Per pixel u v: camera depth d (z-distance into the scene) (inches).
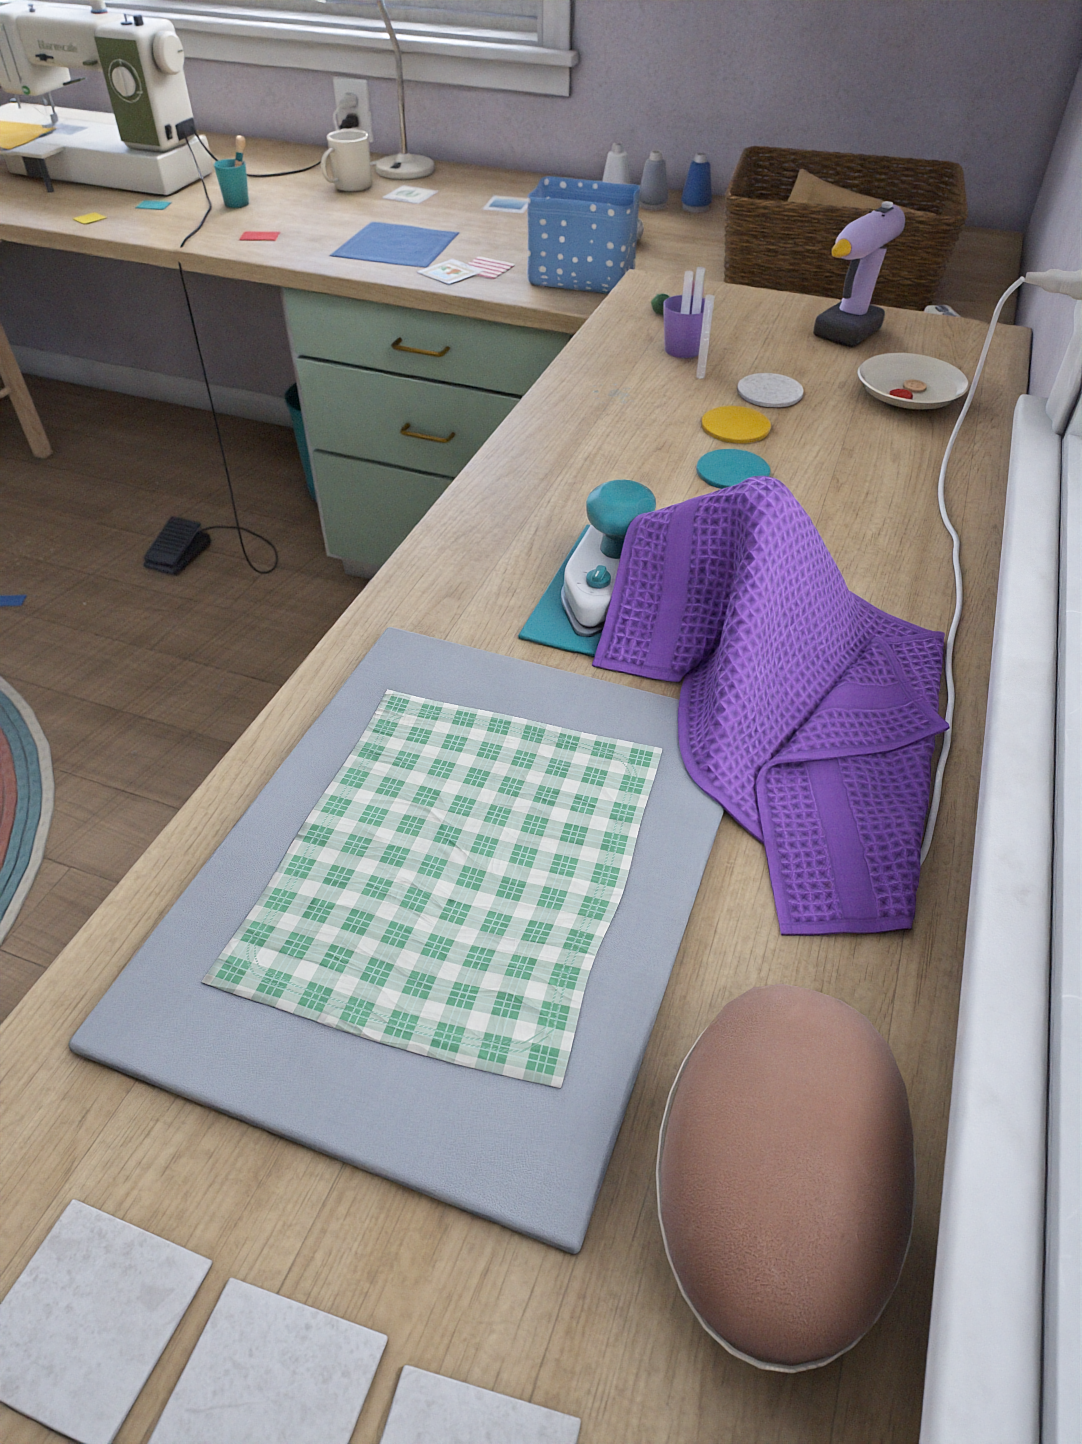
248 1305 20.49
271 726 32.56
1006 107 72.68
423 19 85.12
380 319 72.36
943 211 70.14
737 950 26.69
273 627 89.33
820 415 47.54
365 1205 22.03
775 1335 18.24
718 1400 19.50
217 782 30.82
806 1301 18.27
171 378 116.68
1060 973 20.40
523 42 81.03
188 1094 23.40
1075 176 54.28
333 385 77.59
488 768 30.58
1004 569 31.01
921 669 34.22
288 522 101.12
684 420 47.12
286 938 26.26
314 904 27.02
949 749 32.00
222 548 97.86
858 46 73.41
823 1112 20.15
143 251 74.66
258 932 26.38
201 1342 20.01
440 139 88.32
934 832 29.59
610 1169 22.61
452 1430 19.00
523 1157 22.33
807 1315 18.21
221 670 85.24
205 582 93.98
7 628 89.02
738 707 30.60
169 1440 18.87
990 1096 18.89
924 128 75.26
